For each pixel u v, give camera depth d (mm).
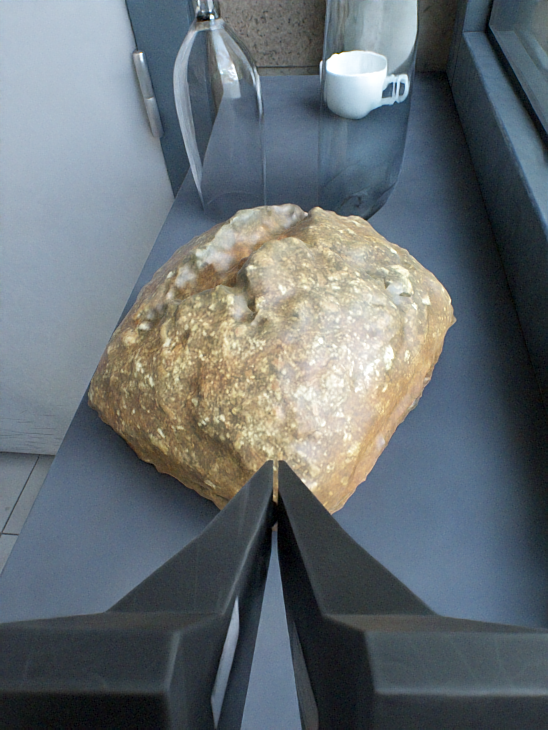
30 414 1338
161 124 686
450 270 328
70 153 744
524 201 294
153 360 197
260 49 624
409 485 228
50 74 660
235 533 88
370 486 229
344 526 217
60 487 237
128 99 674
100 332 1050
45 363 1154
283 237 219
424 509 220
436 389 264
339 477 187
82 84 665
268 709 175
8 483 1459
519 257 299
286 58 628
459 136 452
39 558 215
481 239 348
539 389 262
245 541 85
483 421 249
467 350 281
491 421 249
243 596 81
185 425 190
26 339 1094
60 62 647
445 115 483
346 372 187
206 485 197
